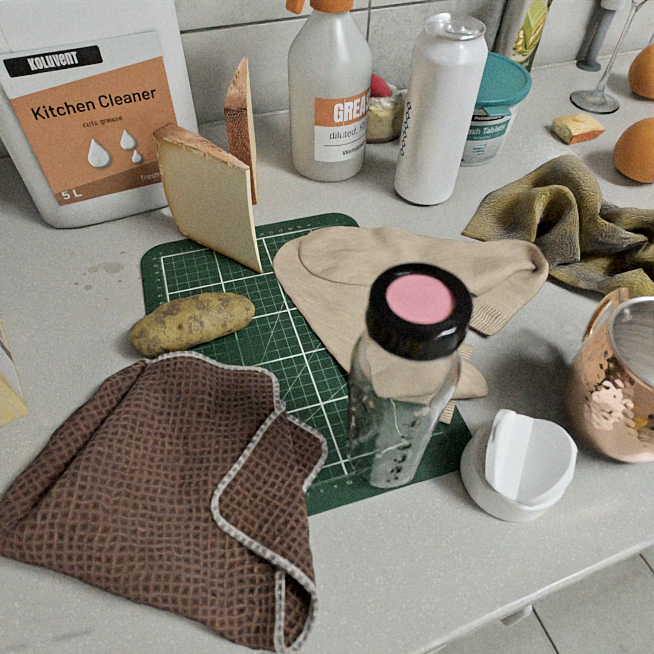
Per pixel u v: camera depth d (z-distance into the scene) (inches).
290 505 13.11
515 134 25.84
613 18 29.94
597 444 14.07
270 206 21.78
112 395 14.82
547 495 12.33
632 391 12.29
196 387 14.72
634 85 27.95
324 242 19.94
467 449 14.07
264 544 12.44
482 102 21.11
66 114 17.16
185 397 14.55
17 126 16.98
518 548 13.20
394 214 21.62
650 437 12.65
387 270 9.53
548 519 13.69
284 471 13.62
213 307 16.20
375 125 24.29
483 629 42.39
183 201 18.66
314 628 11.97
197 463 13.76
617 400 12.66
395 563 12.91
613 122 26.80
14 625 11.87
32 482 12.98
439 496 14.02
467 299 9.11
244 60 20.53
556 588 12.69
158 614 12.08
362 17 24.64
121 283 18.76
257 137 25.13
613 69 30.71
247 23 23.07
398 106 24.36
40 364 16.45
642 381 11.93
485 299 18.47
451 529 13.47
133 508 12.55
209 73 23.99
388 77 27.52
